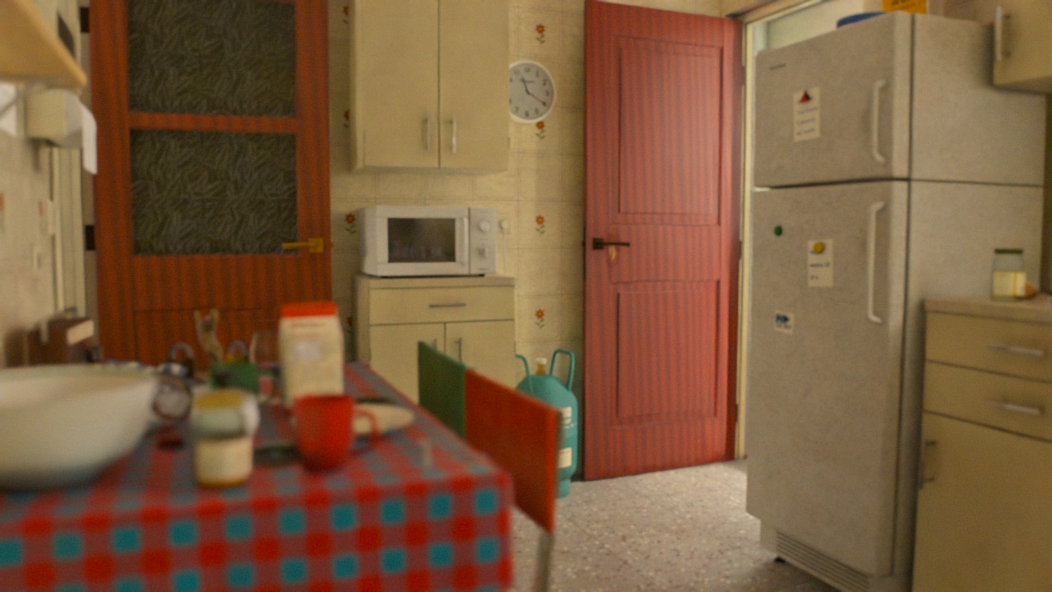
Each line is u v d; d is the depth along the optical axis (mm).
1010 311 1837
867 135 2111
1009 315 1840
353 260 3227
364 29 2872
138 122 2770
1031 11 1985
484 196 3408
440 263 2988
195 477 974
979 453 1930
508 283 3077
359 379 1744
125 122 2756
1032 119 2212
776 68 2438
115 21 2719
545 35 3452
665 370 3662
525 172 3467
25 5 901
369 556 998
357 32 2971
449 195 3352
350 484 1006
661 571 2587
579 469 3670
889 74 2033
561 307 3576
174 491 970
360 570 993
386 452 1157
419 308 2963
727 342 3782
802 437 2384
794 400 2413
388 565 1008
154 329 2844
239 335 2943
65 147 1902
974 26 2105
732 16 3753
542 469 1204
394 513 1008
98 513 887
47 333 1483
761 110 2513
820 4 4995
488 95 3060
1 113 1274
